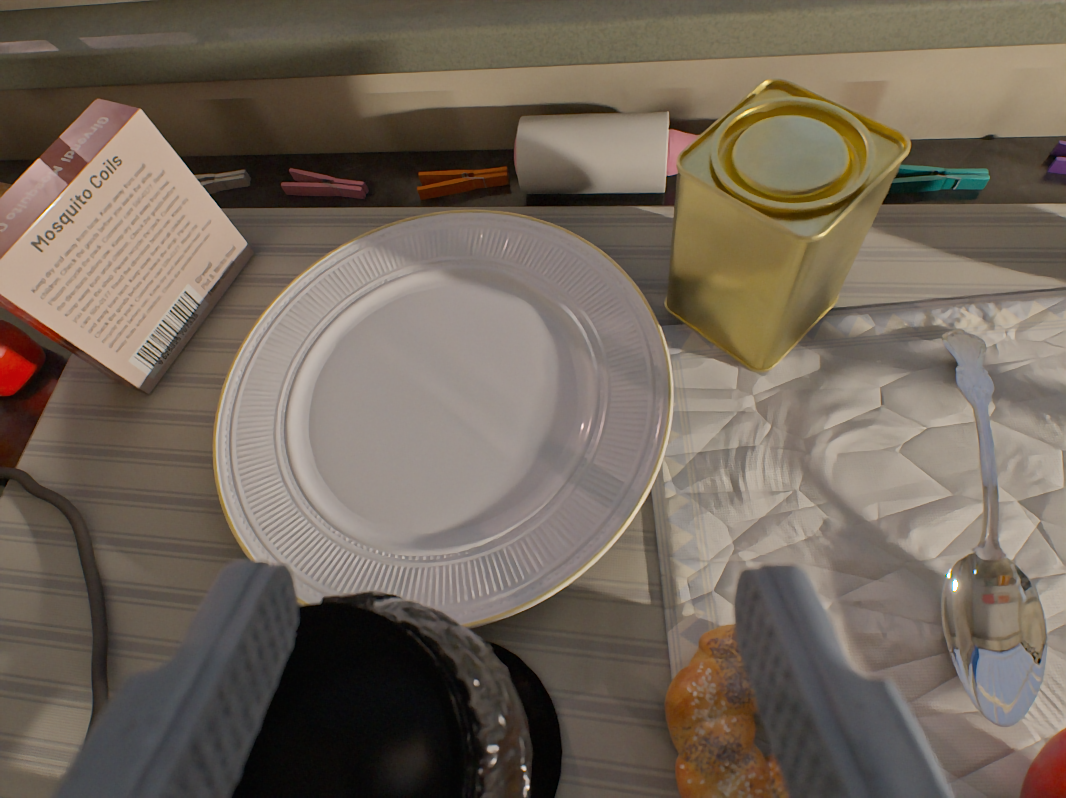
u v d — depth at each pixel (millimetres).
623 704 304
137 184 370
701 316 372
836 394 357
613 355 371
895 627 302
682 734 277
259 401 389
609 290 388
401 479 362
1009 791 269
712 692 275
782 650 104
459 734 160
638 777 290
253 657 108
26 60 469
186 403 417
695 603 318
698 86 433
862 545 320
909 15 366
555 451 356
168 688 94
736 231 298
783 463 344
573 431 360
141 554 373
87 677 345
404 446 371
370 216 469
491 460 359
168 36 449
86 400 429
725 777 262
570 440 358
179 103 500
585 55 412
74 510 385
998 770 272
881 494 330
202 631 105
